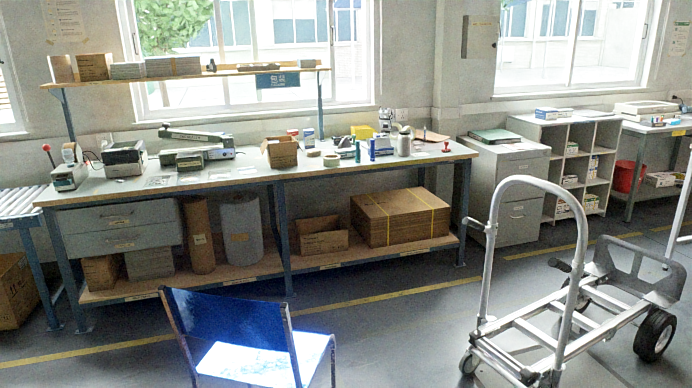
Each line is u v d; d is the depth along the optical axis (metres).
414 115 3.209
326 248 2.697
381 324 2.352
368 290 2.666
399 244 2.798
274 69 2.553
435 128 3.248
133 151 2.288
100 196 2.080
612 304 2.019
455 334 2.254
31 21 2.381
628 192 3.572
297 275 2.854
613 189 3.675
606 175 3.498
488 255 1.787
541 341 1.801
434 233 2.853
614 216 3.583
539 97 3.488
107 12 2.474
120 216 2.130
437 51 3.069
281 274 2.551
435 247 2.797
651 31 3.636
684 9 3.604
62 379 2.000
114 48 2.547
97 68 2.305
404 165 2.486
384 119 2.674
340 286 2.717
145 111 2.809
